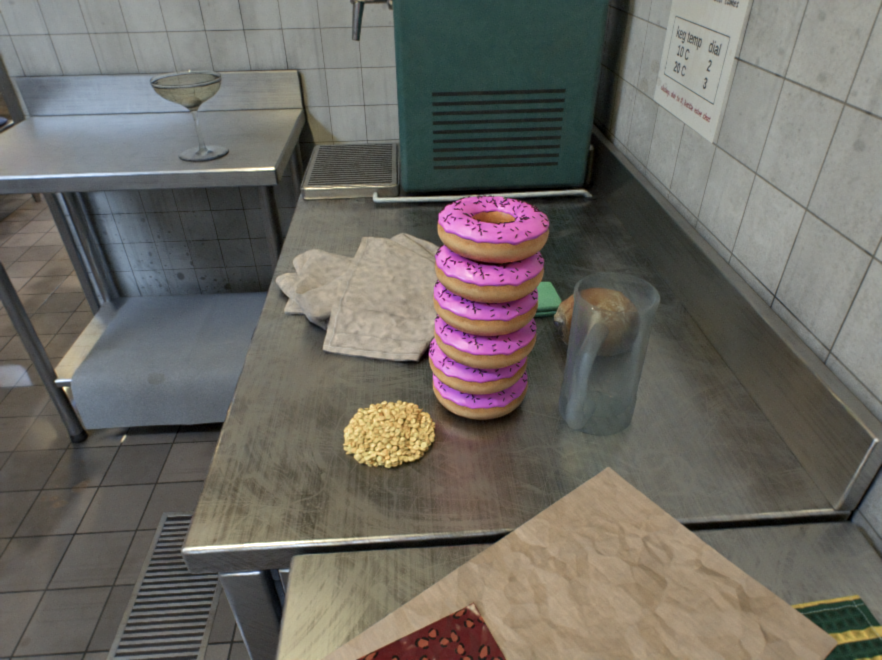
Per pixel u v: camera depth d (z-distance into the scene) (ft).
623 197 3.339
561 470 1.892
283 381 2.272
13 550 4.719
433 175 3.605
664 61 2.885
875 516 1.689
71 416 5.521
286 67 5.347
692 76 2.615
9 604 4.346
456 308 1.830
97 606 4.324
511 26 3.163
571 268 2.967
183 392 5.341
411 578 1.590
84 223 5.882
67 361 5.513
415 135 3.461
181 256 6.344
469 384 1.951
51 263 8.666
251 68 5.334
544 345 2.441
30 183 4.168
